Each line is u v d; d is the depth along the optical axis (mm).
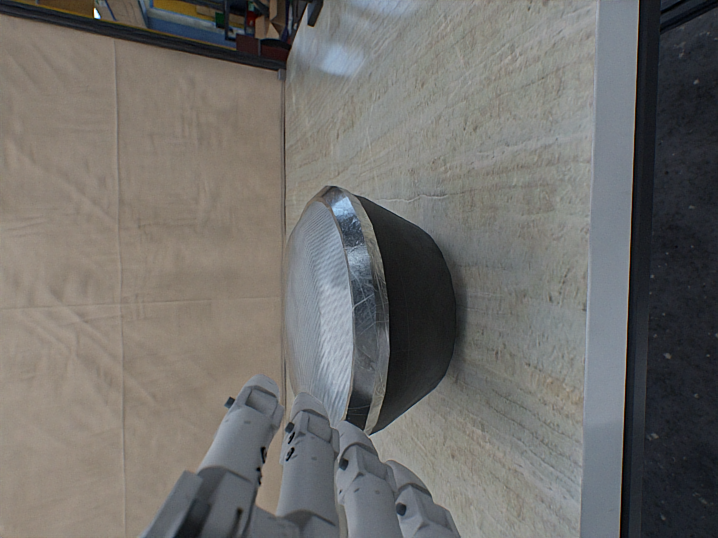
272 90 857
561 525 177
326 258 189
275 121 871
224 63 809
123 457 764
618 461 178
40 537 712
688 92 763
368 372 169
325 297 184
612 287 170
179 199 793
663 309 810
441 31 266
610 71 163
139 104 757
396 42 332
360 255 175
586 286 163
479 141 229
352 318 172
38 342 703
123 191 751
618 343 174
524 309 197
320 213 213
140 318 769
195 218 805
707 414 739
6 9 639
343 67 469
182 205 796
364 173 406
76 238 715
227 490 64
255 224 858
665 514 811
